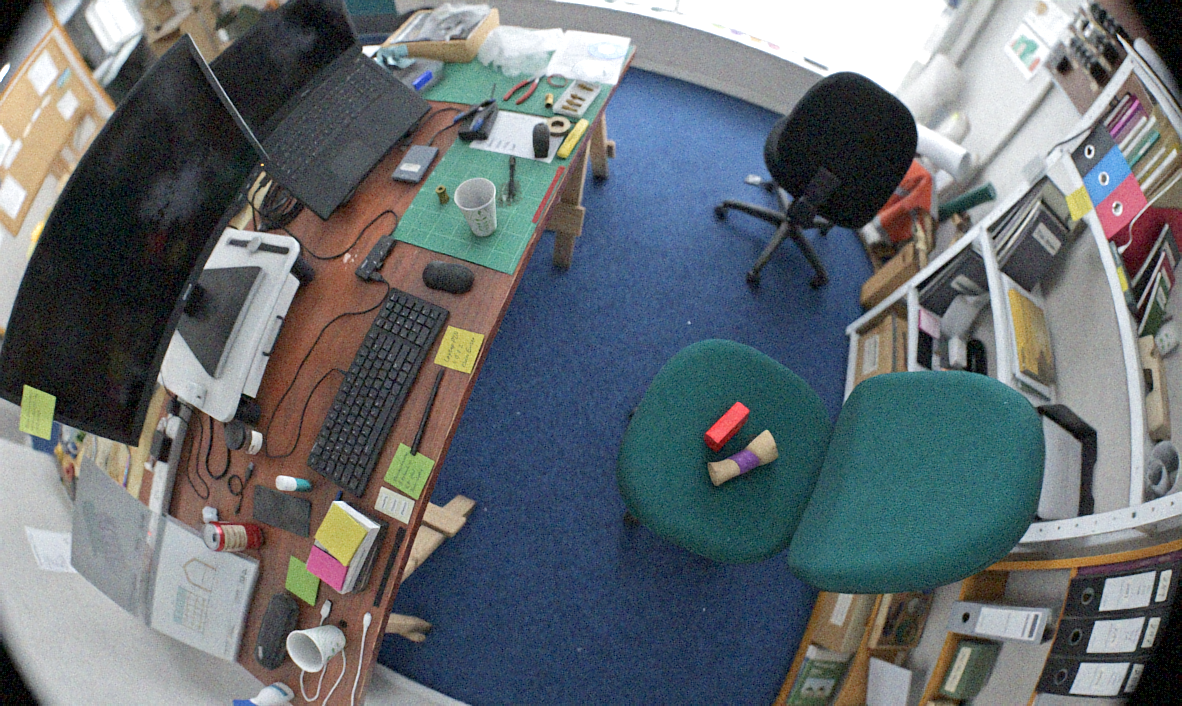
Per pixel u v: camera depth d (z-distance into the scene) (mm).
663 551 1341
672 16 1796
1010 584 575
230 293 663
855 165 990
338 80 805
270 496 649
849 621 1001
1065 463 461
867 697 786
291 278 727
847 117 879
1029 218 609
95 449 572
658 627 1246
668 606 1273
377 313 791
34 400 202
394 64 925
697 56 1970
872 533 546
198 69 384
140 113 309
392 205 880
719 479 866
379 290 808
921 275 1129
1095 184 330
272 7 1903
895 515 523
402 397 723
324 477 680
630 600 1281
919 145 1209
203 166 502
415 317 766
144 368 473
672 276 1687
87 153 232
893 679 703
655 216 1783
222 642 496
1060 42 376
